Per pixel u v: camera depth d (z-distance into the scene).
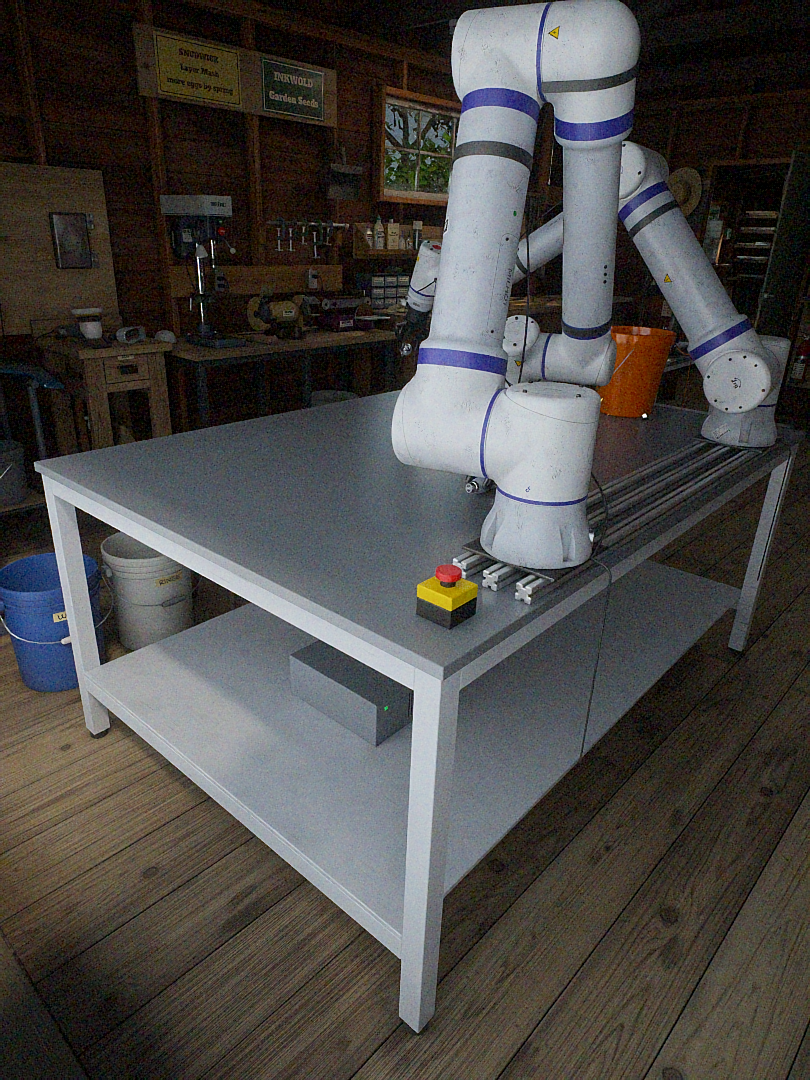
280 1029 1.333
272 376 4.692
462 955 1.482
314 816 1.509
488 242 1.158
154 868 1.658
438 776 1.081
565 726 1.815
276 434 2.065
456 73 1.157
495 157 1.135
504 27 1.102
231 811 1.581
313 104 4.196
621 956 1.492
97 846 1.711
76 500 1.672
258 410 4.531
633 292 6.831
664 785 1.967
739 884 1.670
